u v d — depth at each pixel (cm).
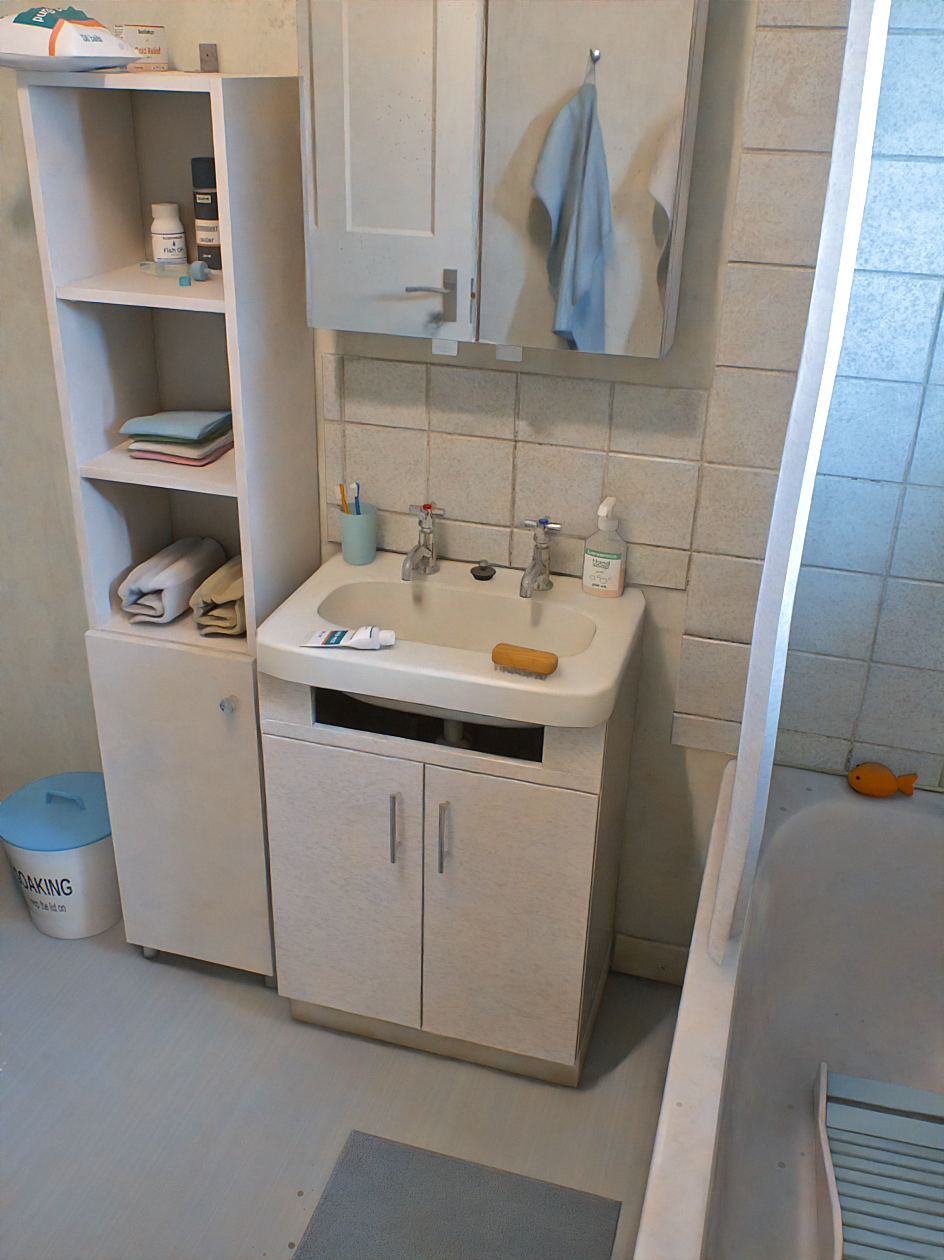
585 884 180.9
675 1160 130.0
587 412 187.0
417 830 185.8
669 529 191.5
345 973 204.0
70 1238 178.6
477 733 220.4
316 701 203.2
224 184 159.9
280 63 178.2
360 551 200.3
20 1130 196.0
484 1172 190.4
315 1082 206.7
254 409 177.8
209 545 210.7
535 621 192.4
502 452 194.0
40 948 235.5
